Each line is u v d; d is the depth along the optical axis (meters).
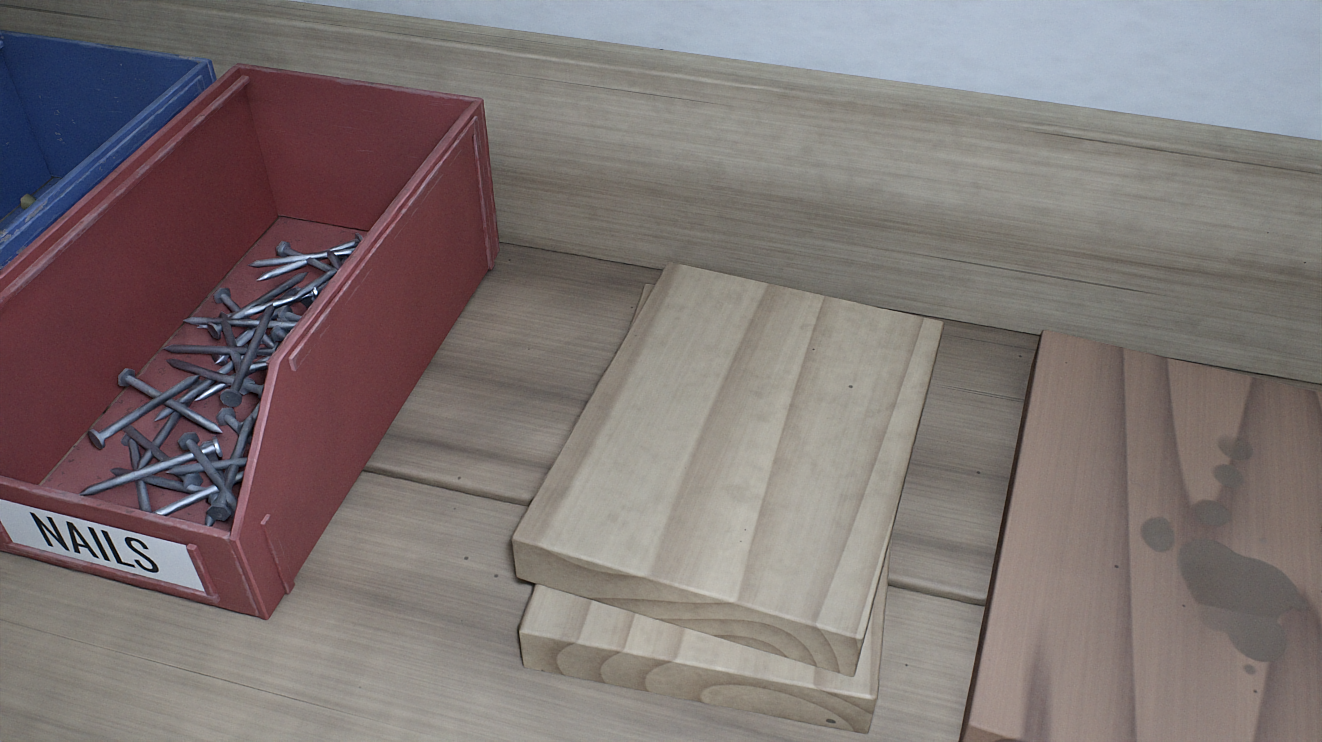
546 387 0.417
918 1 0.387
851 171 0.413
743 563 0.311
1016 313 0.435
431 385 0.418
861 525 0.321
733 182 0.430
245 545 0.316
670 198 0.443
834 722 0.313
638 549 0.315
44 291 0.362
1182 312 0.415
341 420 0.360
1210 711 0.299
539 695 0.323
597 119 0.428
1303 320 0.403
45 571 0.354
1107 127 0.382
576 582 0.321
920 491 0.381
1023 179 0.397
